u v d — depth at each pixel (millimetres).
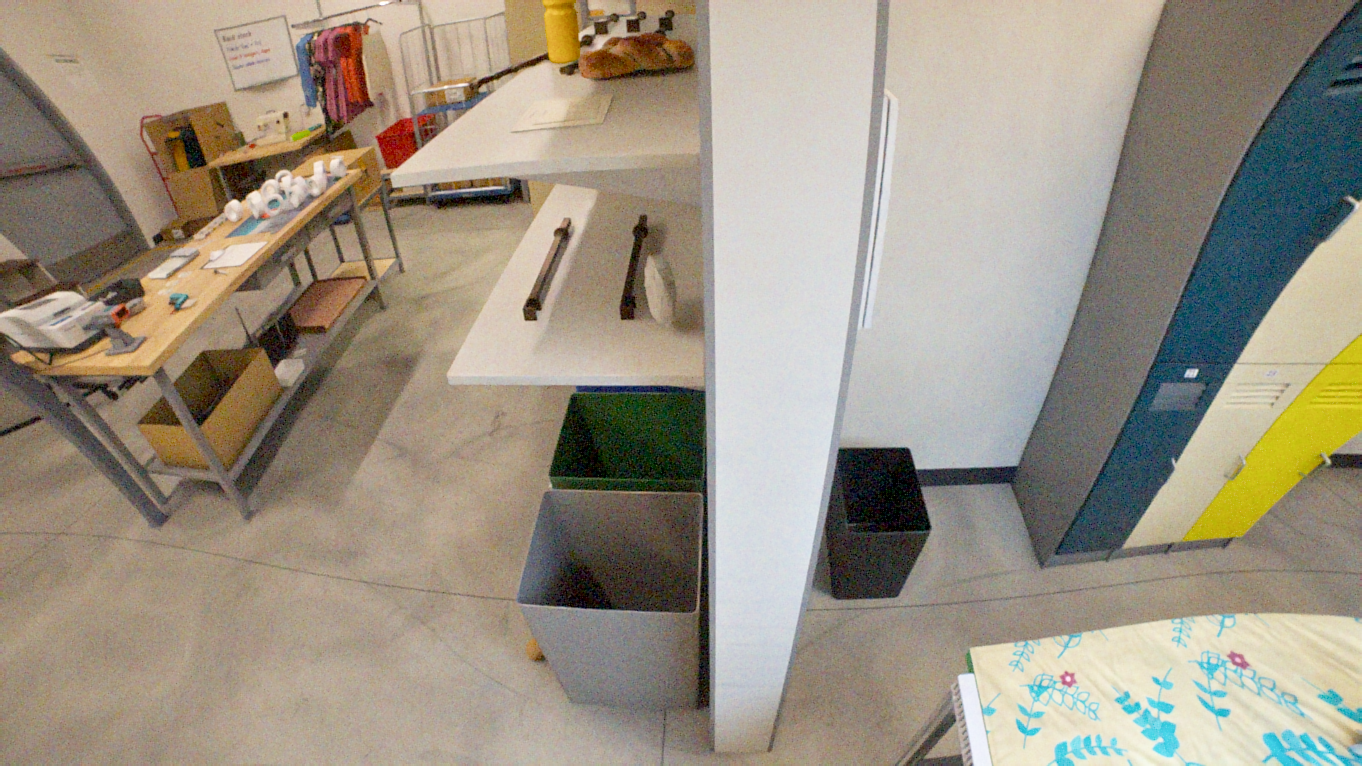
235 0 4234
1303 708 798
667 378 893
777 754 1601
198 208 4892
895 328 1933
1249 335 1312
